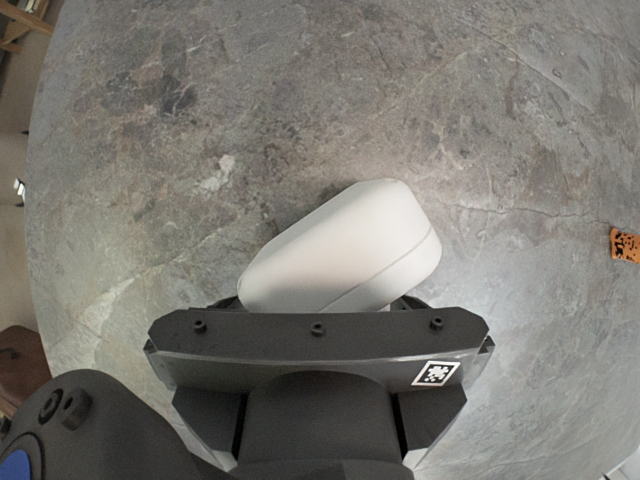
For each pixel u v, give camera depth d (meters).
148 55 0.220
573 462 0.326
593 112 0.236
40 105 0.218
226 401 0.101
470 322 0.092
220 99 0.229
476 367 0.120
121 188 0.236
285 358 0.083
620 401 0.309
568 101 0.234
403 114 0.235
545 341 0.271
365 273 0.138
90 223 0.239
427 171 0.242
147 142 0.232
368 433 0.078
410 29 0.224
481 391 0.276
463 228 0.250
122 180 0.235
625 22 0.212
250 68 0.226
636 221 0.257
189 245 0.245
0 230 1.022
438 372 0.100
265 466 0.065
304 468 0.063
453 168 0.242
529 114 0.236
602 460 0.346
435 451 0.287
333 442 0.073
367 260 0.137
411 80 0.231
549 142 0.240
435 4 0.220
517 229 0.251
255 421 0.086
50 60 0.211
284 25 0.221
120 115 0.227
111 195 0.237
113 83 0.222
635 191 0.251
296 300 0.138
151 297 0.251
